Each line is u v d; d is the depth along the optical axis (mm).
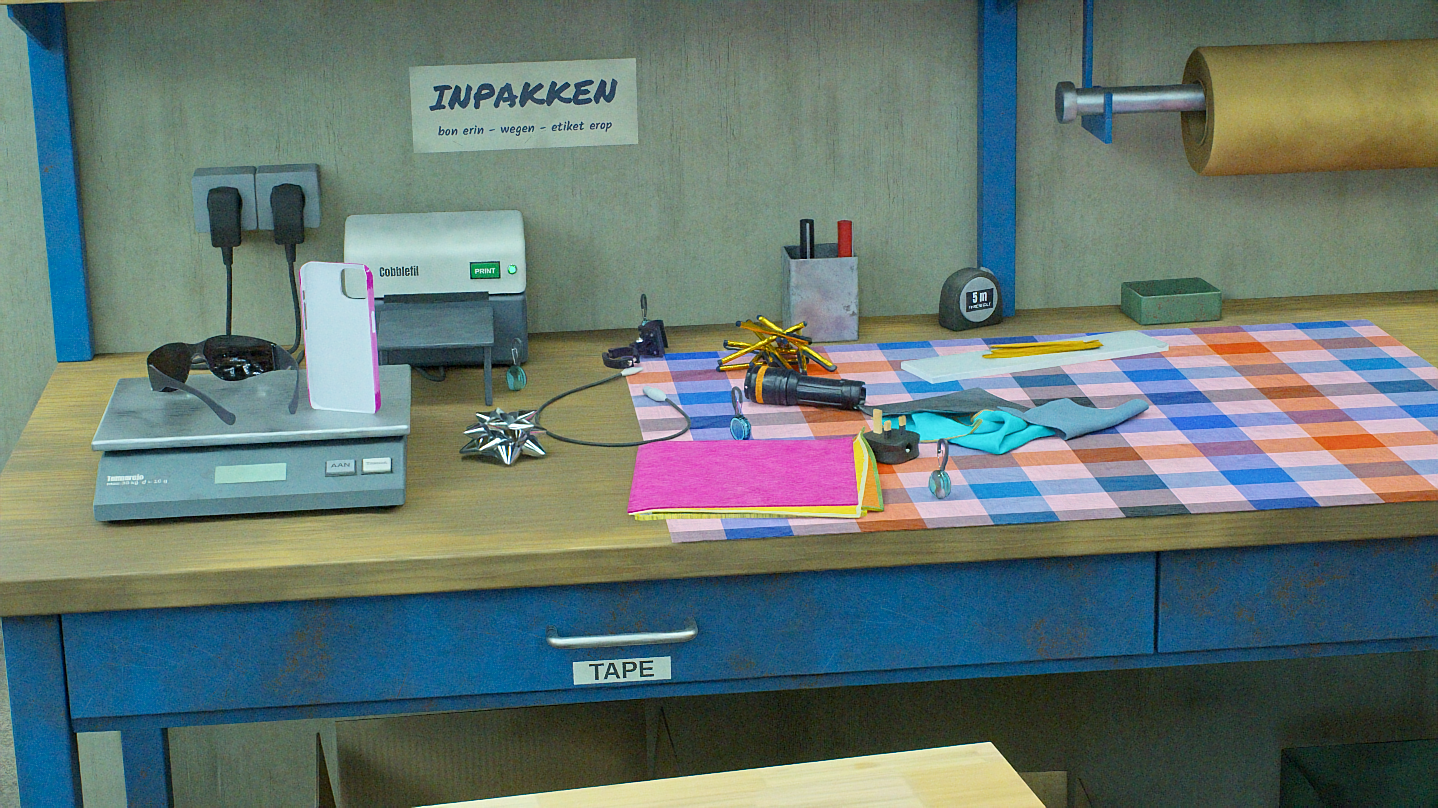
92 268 3093
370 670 2447
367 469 2517
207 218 3037
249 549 2416
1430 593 2537
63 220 3031
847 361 2997
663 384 2921
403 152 3094
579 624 2456
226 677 2434
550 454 2680
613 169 3126
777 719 3334
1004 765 2036
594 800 1992
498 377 2969
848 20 3107
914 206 3176
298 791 3293
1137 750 3398
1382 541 2518
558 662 2464
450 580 2394
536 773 2977
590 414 2816
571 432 2753
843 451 2631
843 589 2474
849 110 3136
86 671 2418
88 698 2425
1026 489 2530
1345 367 2924
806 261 3052
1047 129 3167
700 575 2418
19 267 3084
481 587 2399
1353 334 3060
